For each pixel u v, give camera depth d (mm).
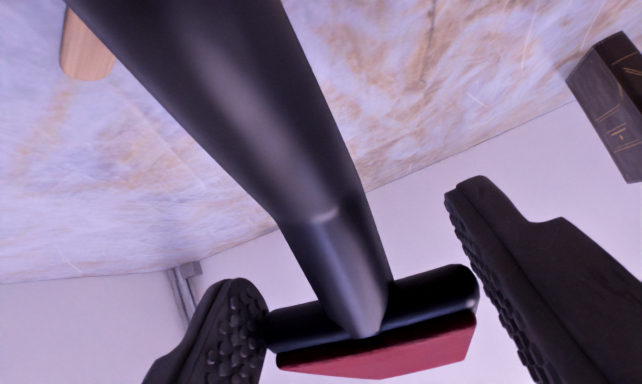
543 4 244
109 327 547
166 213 391
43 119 162
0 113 145
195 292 807
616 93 382
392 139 453
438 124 467
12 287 415
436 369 657
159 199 341
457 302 66
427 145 562
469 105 436
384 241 741
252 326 79
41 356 413
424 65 280
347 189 59
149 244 497
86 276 545
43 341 424
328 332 72
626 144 409
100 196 278
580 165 679
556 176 687
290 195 53
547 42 323
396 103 338
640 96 353
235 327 74
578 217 658
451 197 67
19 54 122
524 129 724
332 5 173
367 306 67
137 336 601
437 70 298
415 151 570
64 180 228
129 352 563
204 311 73
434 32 234
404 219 742
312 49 205
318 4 169
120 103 180
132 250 493
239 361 69
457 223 65
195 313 75
